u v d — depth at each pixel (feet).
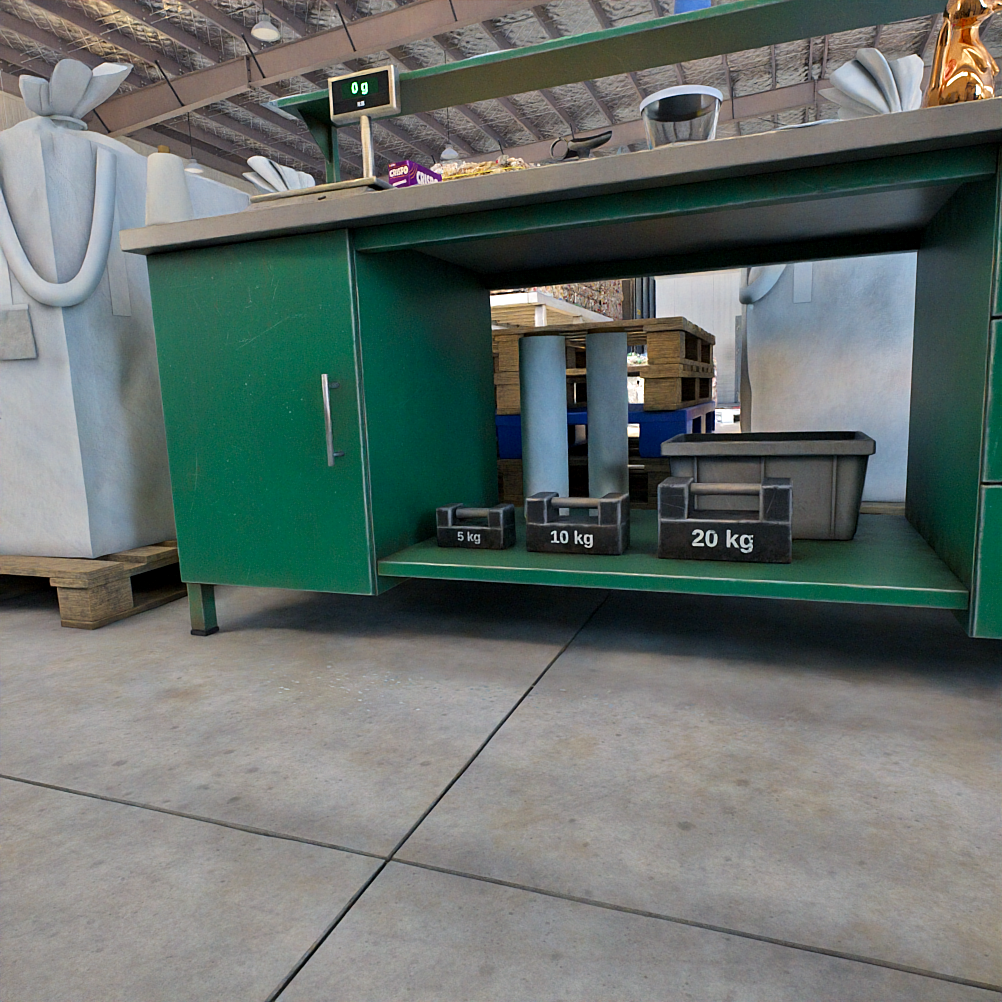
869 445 4.534
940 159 3.335
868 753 3.315
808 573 4.017
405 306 5.045
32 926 2.414
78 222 5.789
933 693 3.913
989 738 3.408
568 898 2.465
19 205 5.643
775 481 4.335
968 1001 1.985
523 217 4.046
